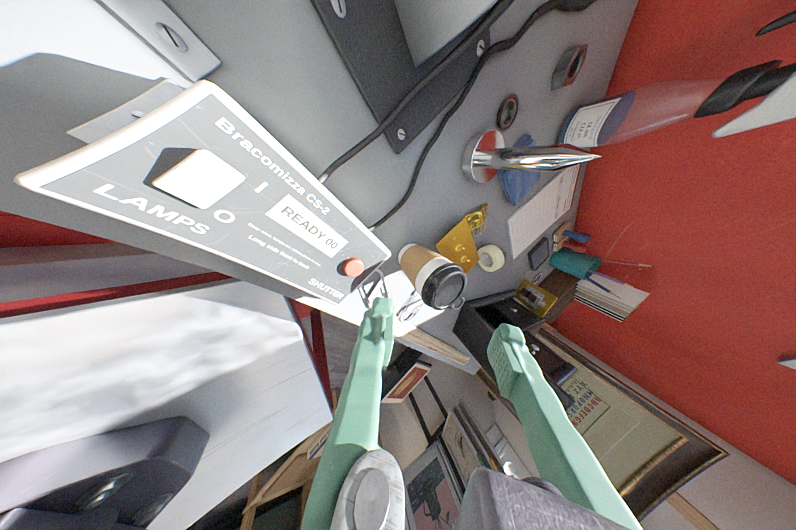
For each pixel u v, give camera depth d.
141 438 0.315
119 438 0.309
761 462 1.003
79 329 0.247
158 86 0.134
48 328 0.239
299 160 0.176
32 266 0.464
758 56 0.289
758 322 0.512
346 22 0.153
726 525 0.986
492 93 0.244
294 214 0.154
